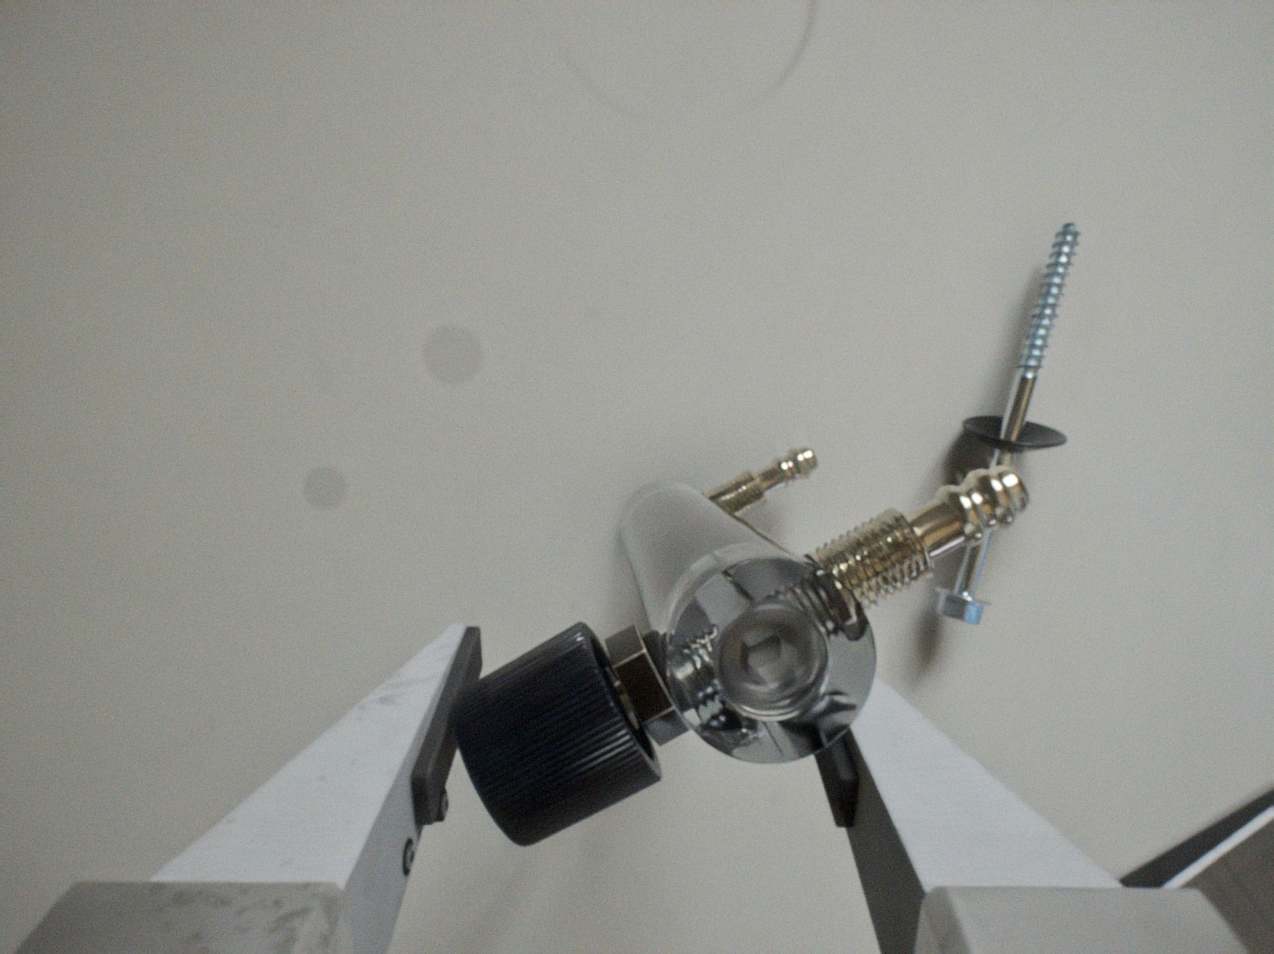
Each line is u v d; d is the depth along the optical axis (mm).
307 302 197
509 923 211
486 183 197
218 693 203
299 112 194
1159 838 219
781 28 198
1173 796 218
